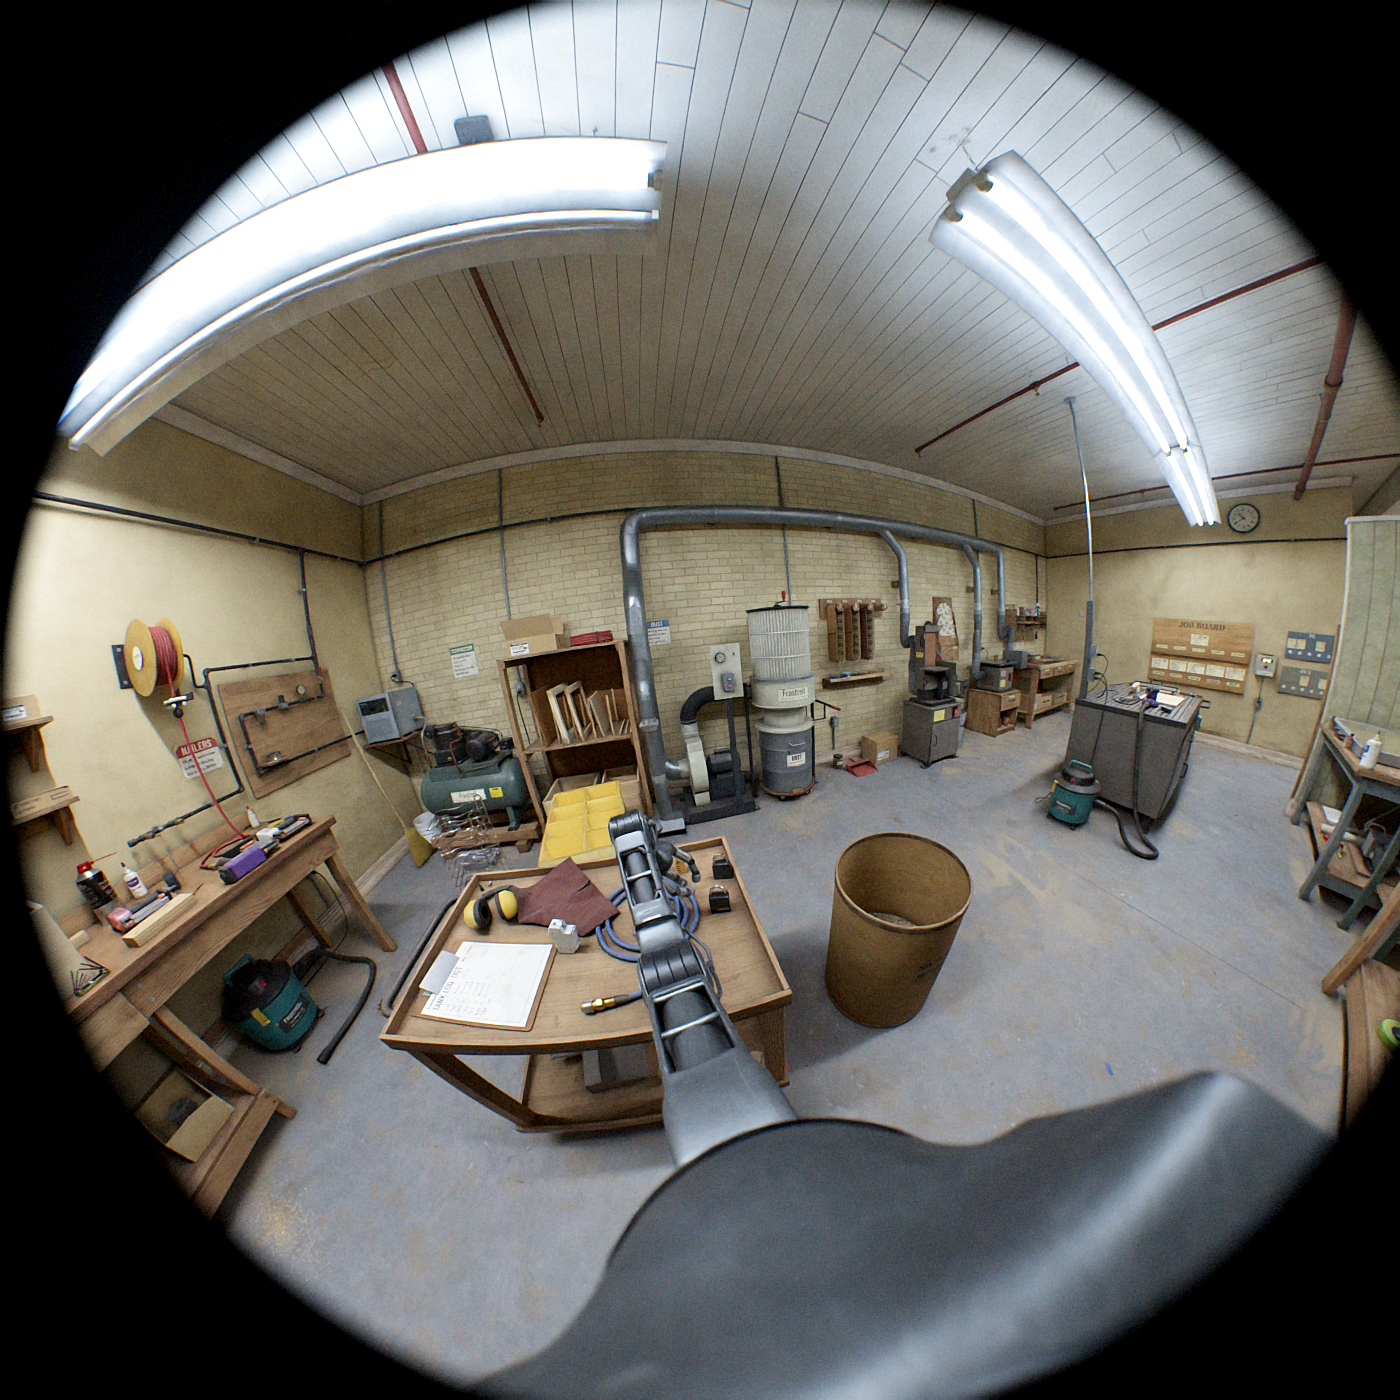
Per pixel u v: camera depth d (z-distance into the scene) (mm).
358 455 1095
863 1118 551
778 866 1859
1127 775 1409
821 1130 54
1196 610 1880
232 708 656
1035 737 3132
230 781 613
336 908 1075
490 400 1218
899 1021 823
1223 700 1699
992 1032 695
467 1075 370
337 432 838
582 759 2571
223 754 592
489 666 2220
